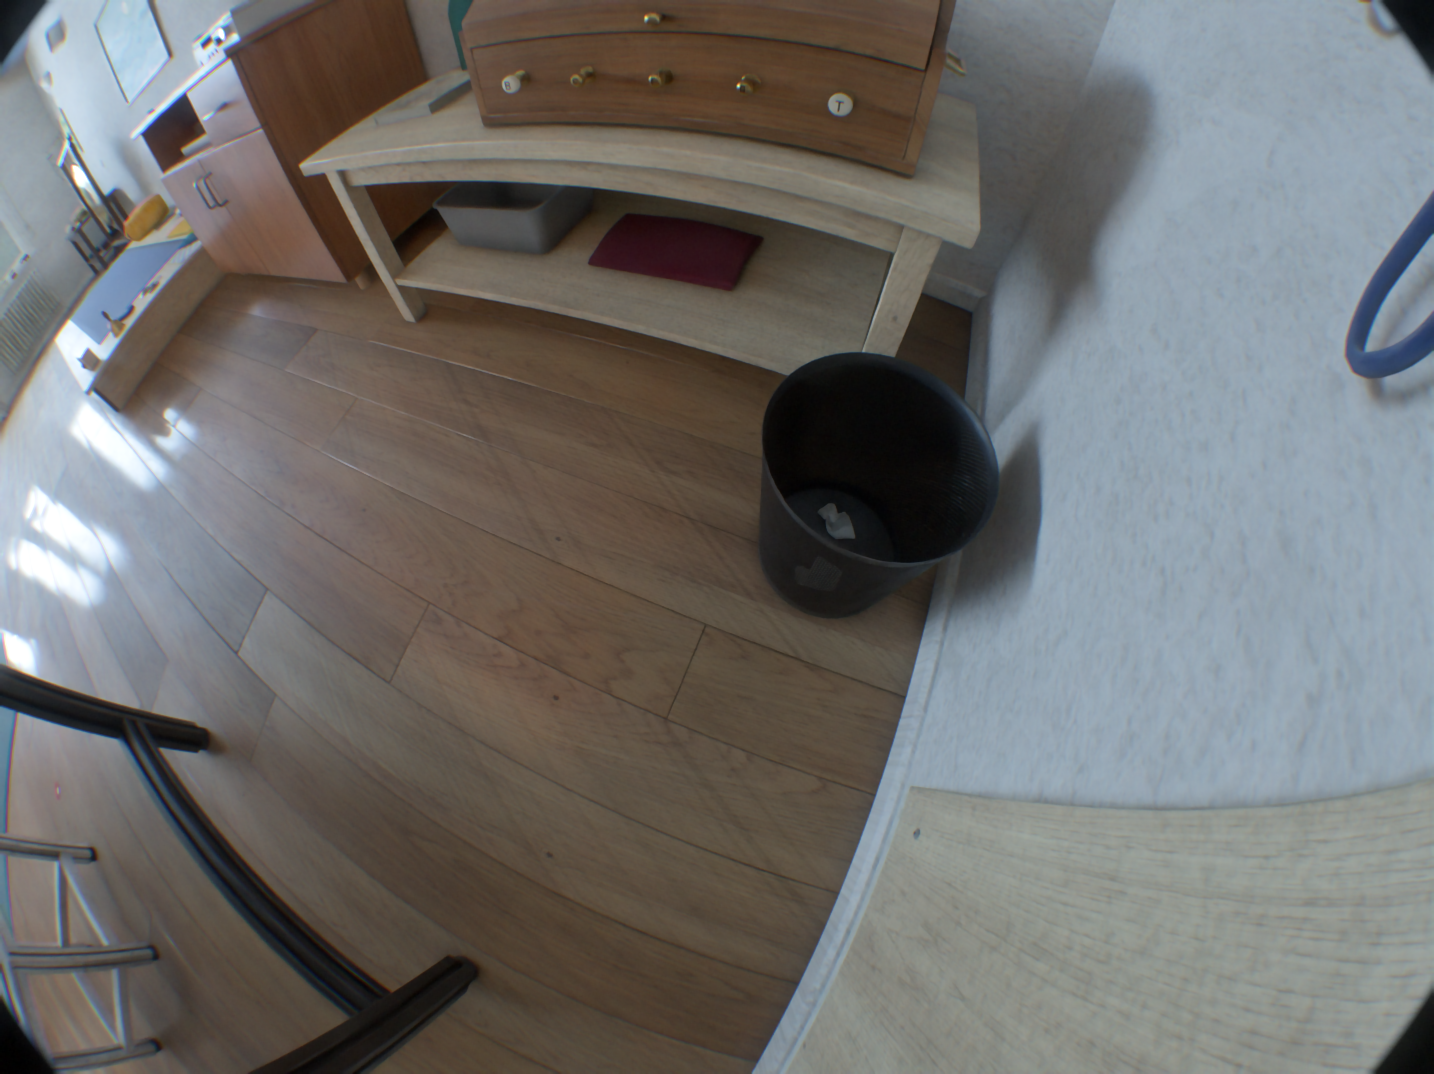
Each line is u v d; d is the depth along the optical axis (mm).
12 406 1244
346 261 949
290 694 651
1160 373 304
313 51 516
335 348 986
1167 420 288
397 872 551
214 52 385
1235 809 118
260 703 638
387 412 893
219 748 592
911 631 722
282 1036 360
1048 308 593
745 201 522
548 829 599
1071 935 175
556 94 449
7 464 945
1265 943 63
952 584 690
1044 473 504
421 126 552
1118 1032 100
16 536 742
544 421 876
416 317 995
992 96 594
